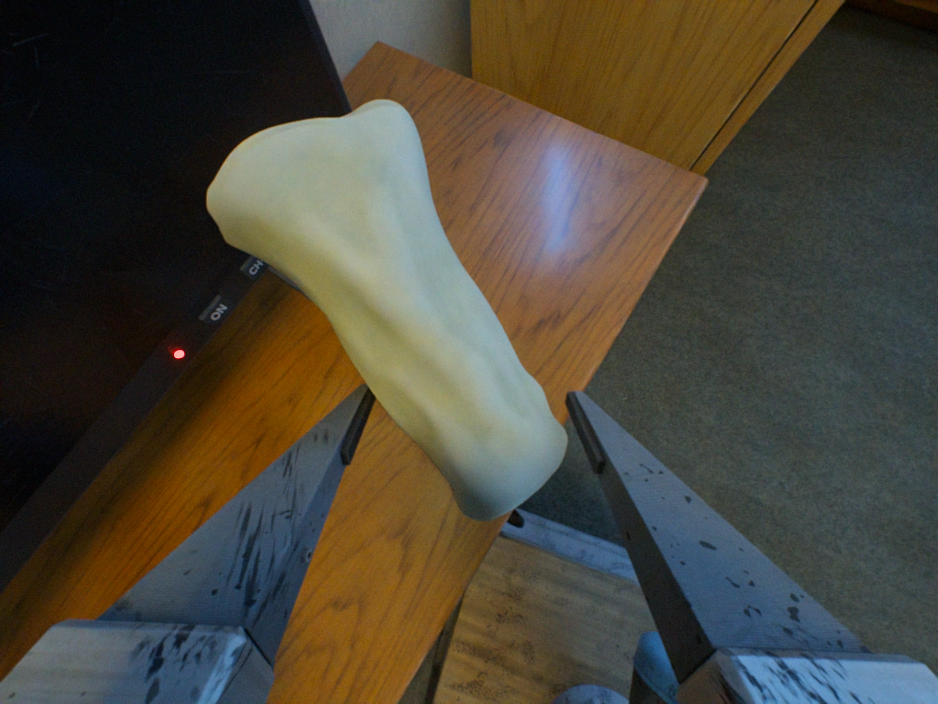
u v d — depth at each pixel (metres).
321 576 0.280
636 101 0.433
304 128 0.067
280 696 0.262
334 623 0.271
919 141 0.928
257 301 0.348
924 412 0.769
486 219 0.347
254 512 0.069
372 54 0.416
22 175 0.136
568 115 0.499
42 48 0.124
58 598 0.294
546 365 0.306
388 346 0.085
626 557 0.637
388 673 0.260
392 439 0.302
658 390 0.832
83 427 0.208
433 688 0.573
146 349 0.216
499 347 0.094
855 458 0.759
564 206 0.343
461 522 0.281
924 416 0.767
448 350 0.083
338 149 0.070
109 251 0.173
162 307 0.210
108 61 0.139
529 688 0.375
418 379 0.086
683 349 0.850
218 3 0.157
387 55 0.413
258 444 0.312
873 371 0.799
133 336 0.205
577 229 0.335
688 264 0.902
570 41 0.418
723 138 0.414
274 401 0.320
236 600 0.054
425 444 0.099
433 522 0.283
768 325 0.846
